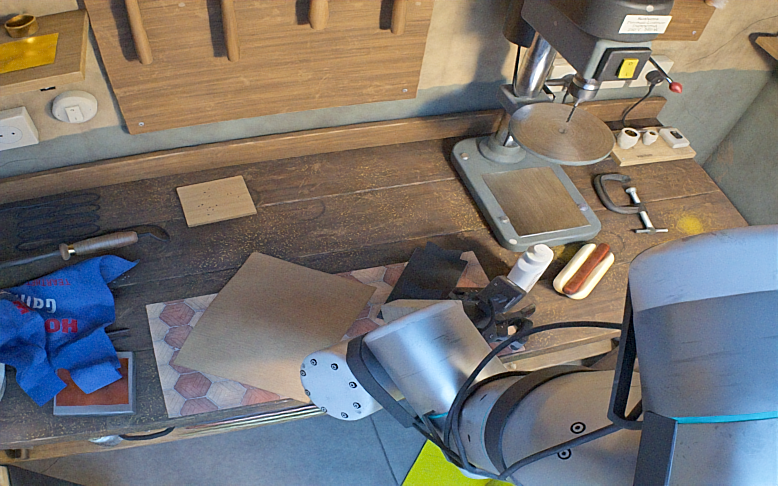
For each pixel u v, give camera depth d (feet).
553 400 1.090
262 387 2.957
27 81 2.198
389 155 4.046
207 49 2.975
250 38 2.981
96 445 4.591
